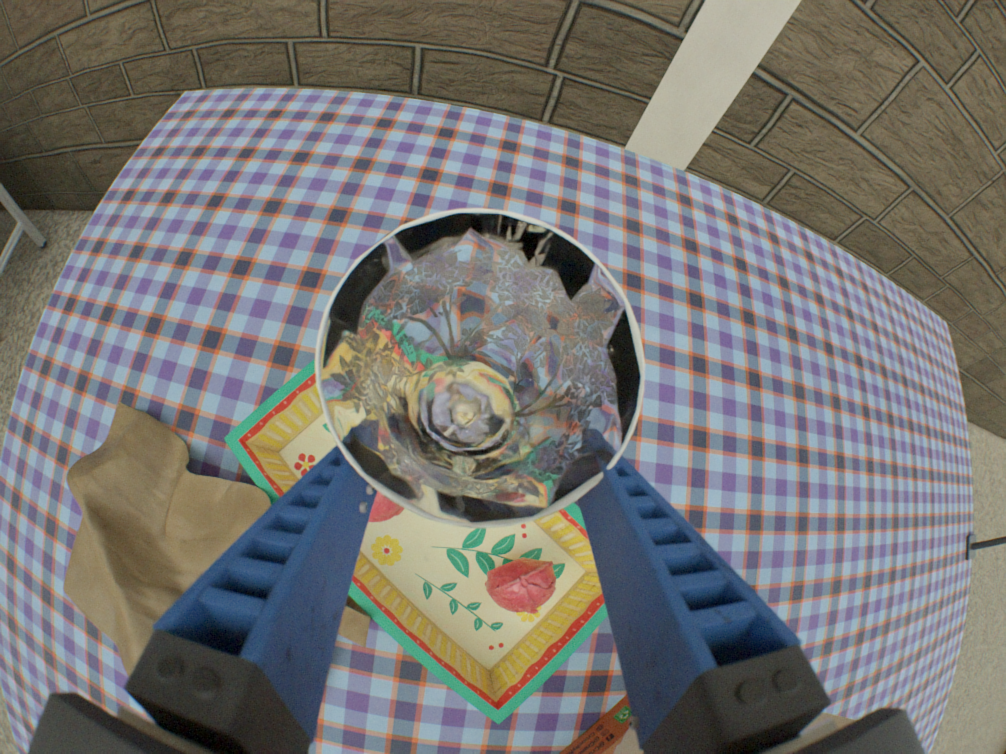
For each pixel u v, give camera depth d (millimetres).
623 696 357
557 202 549
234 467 366
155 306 398
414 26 635
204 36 586
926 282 933
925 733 350
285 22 599
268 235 456
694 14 526
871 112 556
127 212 427
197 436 366
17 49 321
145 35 527
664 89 699
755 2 459
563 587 388
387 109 561
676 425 472
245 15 562
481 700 293
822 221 896
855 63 476
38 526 270
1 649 168
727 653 57
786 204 888
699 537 74
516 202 536
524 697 299
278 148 503
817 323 587
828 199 823
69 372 343
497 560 386
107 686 233
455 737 316
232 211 458
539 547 398
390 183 511
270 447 367
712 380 503
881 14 348
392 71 739
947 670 413
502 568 339
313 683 57
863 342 606
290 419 369
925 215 718
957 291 898
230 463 367
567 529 377
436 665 298
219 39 605
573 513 364
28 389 316
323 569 71
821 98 587
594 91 741
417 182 519
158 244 422
